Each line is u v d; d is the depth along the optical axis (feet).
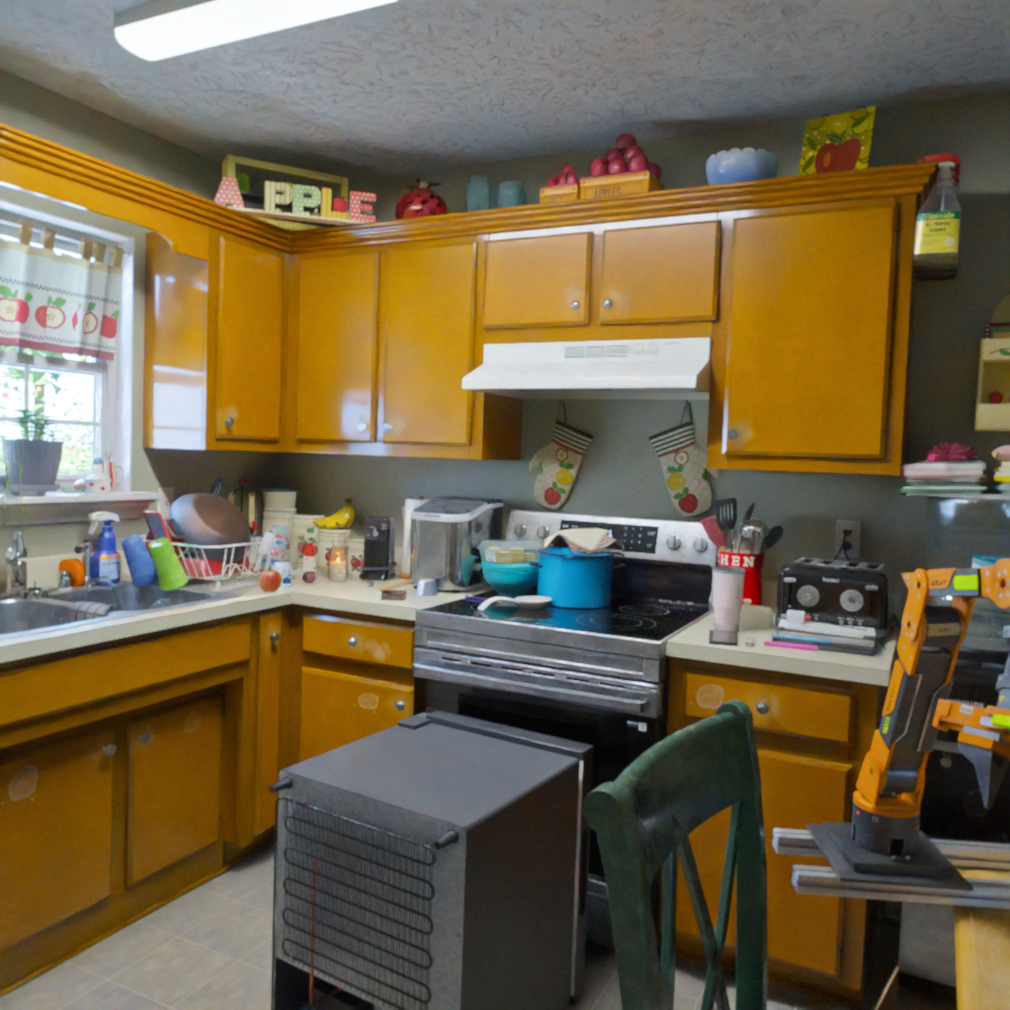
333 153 10.351
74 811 7.452
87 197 8.106
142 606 9.417
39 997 6.995
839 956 6.934
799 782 7.020
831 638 7.296
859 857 4.170
